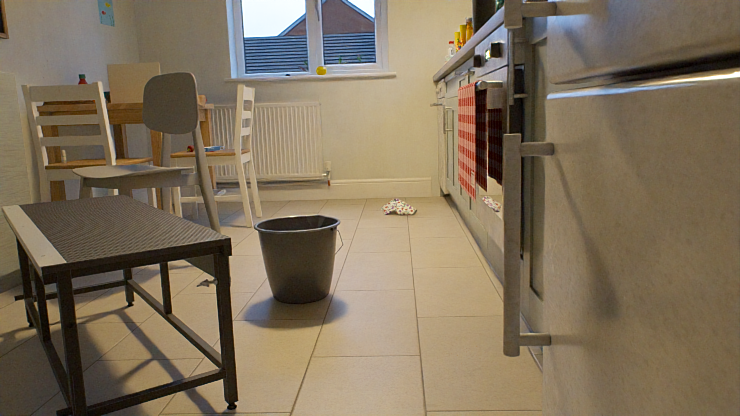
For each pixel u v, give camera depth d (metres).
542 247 1.322
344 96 4.445
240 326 1.861
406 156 4.498
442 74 3.564
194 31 4.415
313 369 1.528
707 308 0.376
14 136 2.354
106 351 1.698
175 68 4.466
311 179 4.559
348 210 4.017
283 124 4.419
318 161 4.458
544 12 0.711
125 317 1.985
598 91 0.572
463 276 2.333
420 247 2.854
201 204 4.534
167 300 1.697
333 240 2.069
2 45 2.928
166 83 2.701
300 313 1.963
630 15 0.487
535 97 1.352
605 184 0.555
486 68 1.750
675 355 0.422
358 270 2.475
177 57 4.452
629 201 0.498
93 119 2.772
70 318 1.114
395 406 1.322
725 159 0.351
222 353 1.315
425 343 1.674
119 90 3.184
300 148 4.448
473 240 2.967
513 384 1.408
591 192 0.596
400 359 1.571
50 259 1.120
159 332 1.834
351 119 4.471
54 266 1.076
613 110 0.530
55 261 1.102
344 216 3.788
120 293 2.264
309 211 4.031
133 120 3.124
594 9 0.574
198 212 4.152
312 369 1.529
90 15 3.775
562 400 0.728
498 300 2.027
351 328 1.810
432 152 4.485
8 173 2.312
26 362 1.641
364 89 4.430
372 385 1.427
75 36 3.591
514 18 0.710
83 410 1.147
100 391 1.448
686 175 0.399
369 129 4.477
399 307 1.989
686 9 0.394
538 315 1.346
